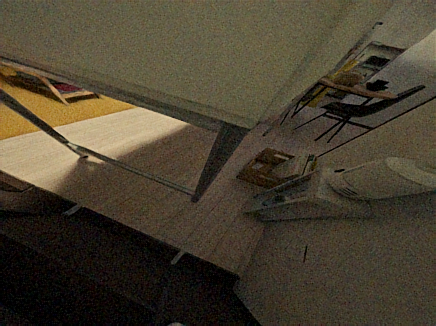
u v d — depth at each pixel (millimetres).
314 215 525
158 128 1378
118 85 214
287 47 105
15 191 719
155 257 597
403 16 2343
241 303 504
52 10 147
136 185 893
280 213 817
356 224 410
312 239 494
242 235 780
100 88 256
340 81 1206
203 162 1142
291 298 395
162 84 176
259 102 150
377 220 373
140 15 122
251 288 544
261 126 1779
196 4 103
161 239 701
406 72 1673
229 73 136
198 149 1249
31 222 490
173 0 106
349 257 358
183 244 701
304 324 326
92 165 946
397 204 365
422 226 295
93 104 1471
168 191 900
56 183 817
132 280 402
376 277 291
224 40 115
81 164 937
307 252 469
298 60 109
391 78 1760
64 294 264
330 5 83
